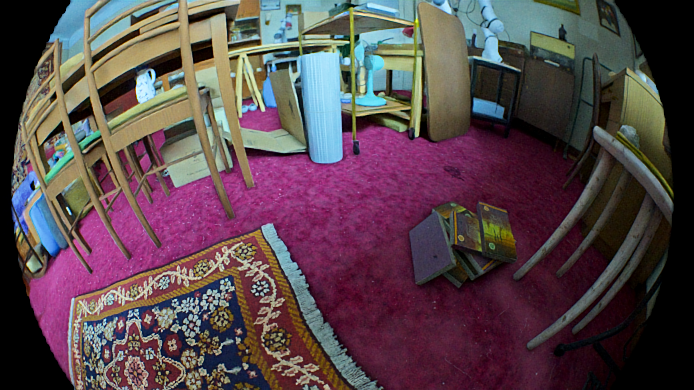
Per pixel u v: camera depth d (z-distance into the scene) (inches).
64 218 10.04
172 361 9.29
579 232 17.90
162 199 30.35
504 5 44.10
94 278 12.72
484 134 53.60
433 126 43.36
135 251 19.29
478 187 30.04
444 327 13.53
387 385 10.20
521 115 54.87
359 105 43.50
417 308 15.45
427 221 20.76
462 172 34.14
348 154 40.80
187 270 18.00
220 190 23.46
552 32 31.91
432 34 34.14
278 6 107.89
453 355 11.27
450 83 41.98
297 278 18.25
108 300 11.15
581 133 40.04
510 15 45.07
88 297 9.37
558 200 25.33
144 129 15.06
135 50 11.77
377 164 36.98
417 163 37.07
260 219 25.81
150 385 6.03
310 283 18.22
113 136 12.43
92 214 25.60
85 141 10.31
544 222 21.54
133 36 10.24
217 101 70.63
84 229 20.62
